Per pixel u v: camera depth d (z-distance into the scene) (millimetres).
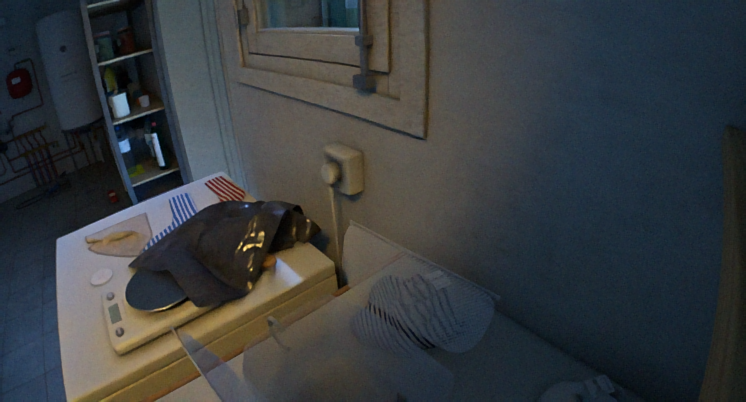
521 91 400
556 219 426
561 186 405
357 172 690
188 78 1778
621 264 373
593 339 434
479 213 522
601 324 418
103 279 657
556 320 476
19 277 1864
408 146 584
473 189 515
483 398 428
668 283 329
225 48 1003
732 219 119
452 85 473
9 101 2630
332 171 681
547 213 434
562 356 468
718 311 90
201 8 1652
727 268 100
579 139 366
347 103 641
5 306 1618
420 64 484
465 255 576
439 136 526
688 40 236
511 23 372
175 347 529
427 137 545
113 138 1740
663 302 339
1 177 2804
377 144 641
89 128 3158
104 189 2954
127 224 845
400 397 265
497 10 378
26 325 1516
